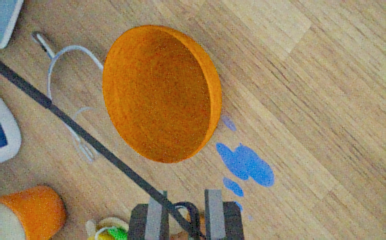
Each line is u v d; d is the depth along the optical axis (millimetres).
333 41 474
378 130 475
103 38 606
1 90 719
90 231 674
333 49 476
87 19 610
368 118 477
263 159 543
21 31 669
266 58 511
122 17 584
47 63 661
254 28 509
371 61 462
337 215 518
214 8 525
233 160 561
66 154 688
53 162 705
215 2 523
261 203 558
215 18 527
